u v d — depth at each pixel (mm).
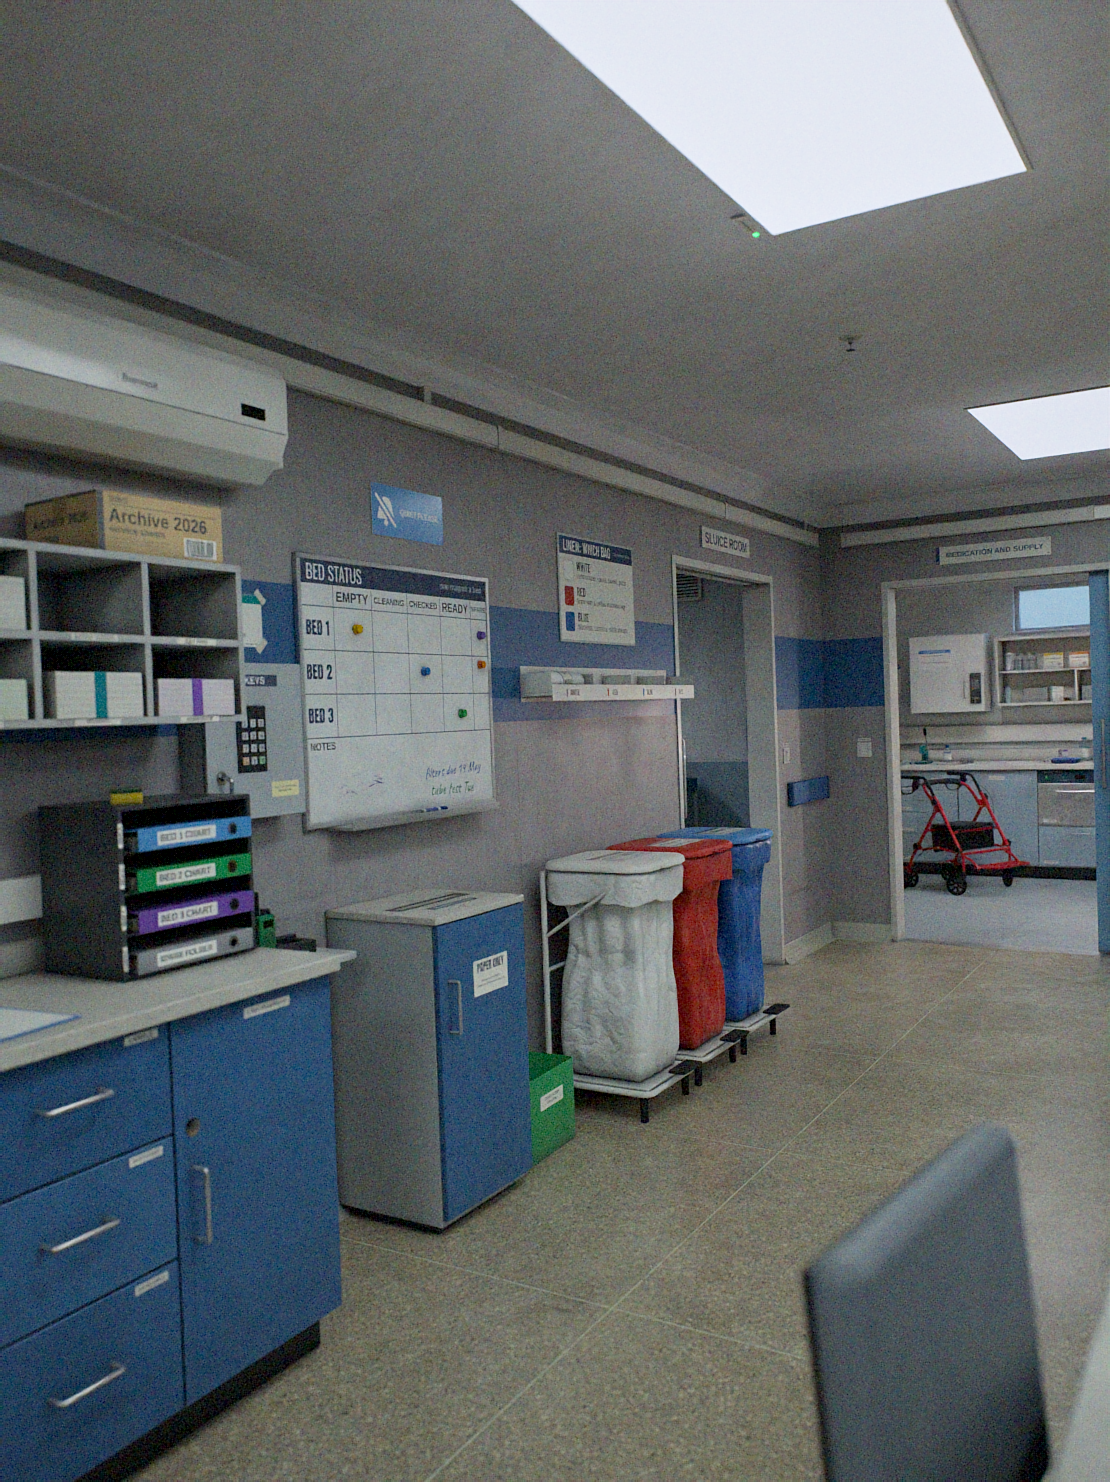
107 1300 2137
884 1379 931
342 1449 2311
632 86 2222
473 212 2769
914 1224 1013
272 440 2979
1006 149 2532
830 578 7145
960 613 9999
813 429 5070
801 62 2160
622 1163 3724
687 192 2703
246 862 2699
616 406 4570
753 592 6497
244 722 3005
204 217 2743
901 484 6425
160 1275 2238
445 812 3735
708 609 7565
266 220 2771
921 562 6862
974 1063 4616
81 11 1942
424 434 3846
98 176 2521
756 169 2583
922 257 3151
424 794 3783
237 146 2413
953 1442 1020
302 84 2188
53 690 2324
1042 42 2137
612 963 4164
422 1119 3247
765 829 5072
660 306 3458
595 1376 2533
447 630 3905
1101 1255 2997
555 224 2853
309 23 1998
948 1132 3889
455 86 2214
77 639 2369
